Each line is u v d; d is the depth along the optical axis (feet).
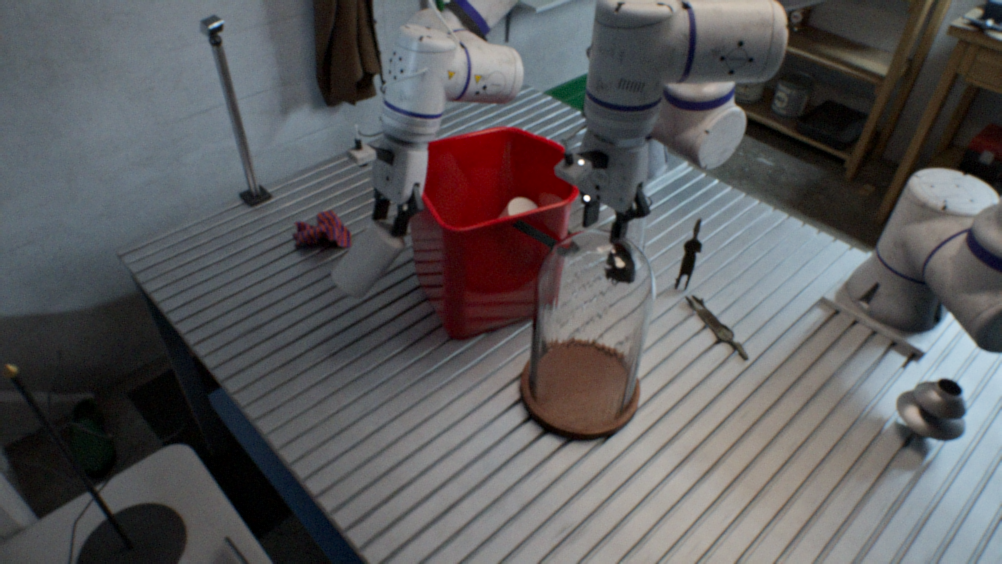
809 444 4.093
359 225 5.558
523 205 4.837
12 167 5.978
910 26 9.378
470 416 4.194
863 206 10.527
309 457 3.960
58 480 6.832
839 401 4.340
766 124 11.624
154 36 6.233
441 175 4.750
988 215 3.814
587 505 3.772
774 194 10.716
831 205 10.530
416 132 3.775
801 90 11.267
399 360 4.513
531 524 3.683
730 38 2.759
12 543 3.833
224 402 6.620
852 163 10.824
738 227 5.636
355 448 4.011
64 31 5.733
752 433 4.143
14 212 6.172
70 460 3.221
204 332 4.662
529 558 3.545
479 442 4.058
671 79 2.873
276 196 5.828
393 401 4.266
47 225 6.424
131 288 7.341
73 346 7.219
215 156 7.240
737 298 5.027
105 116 6.291
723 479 3.907
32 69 5.712
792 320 4.857
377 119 8.474
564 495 3.814
